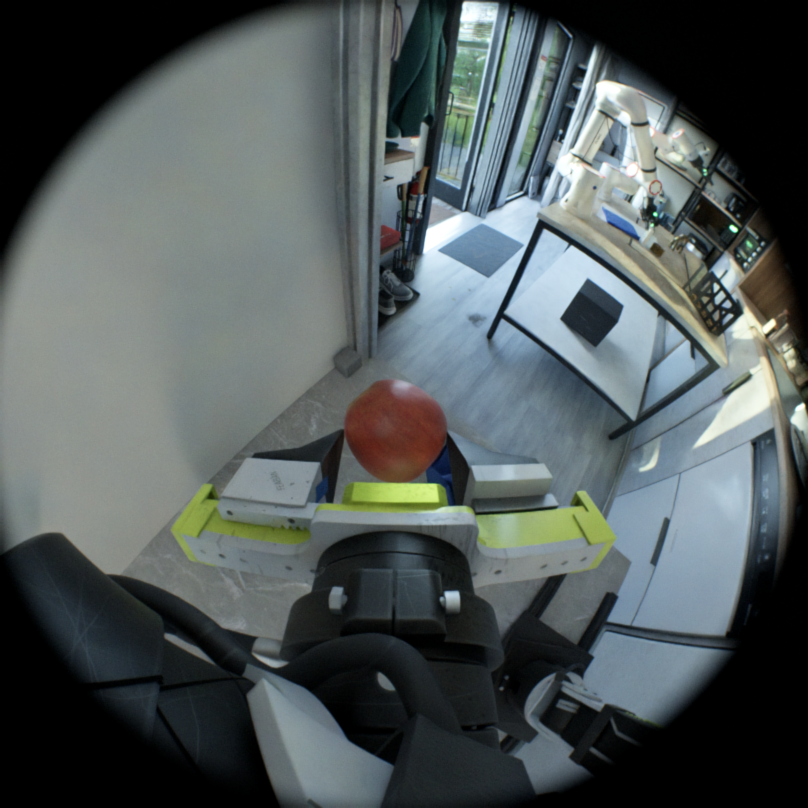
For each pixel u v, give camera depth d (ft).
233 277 0.855
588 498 0.378
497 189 7.342
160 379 0.842
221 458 1.430
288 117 0.561
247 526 0.339
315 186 0.838
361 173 0.798
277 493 0.353
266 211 0.773
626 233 3.109
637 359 4.324
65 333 0.453
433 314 5.312
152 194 0.454
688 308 2.411
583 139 2.396
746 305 2.100
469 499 0.411
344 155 0.768
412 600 0.173
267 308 1.082
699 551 1.527
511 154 6.235
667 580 1.687
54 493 0.585
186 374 0.936
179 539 0.312
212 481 1.444
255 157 0.600
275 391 1.489
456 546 0.290
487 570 0.314
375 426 0.528
